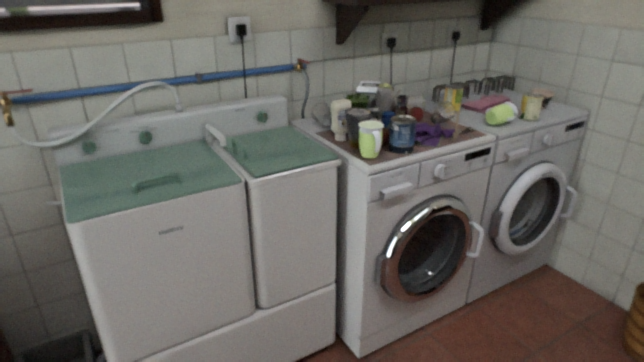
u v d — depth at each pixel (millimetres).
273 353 1620
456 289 1935
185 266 1284
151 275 1237
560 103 2069
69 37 1353
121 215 1127
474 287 2014
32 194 1461
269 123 1681
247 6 1598
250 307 1477
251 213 1354
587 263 2134
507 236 1895
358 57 1925
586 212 2080
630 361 1766
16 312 1582
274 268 1465
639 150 1822
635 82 1778
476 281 1999
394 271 1576
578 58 1950
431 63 2160
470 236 1746
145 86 1402
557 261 2274
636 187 1865
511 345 1839
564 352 1806
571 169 2061
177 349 1387
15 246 1498
